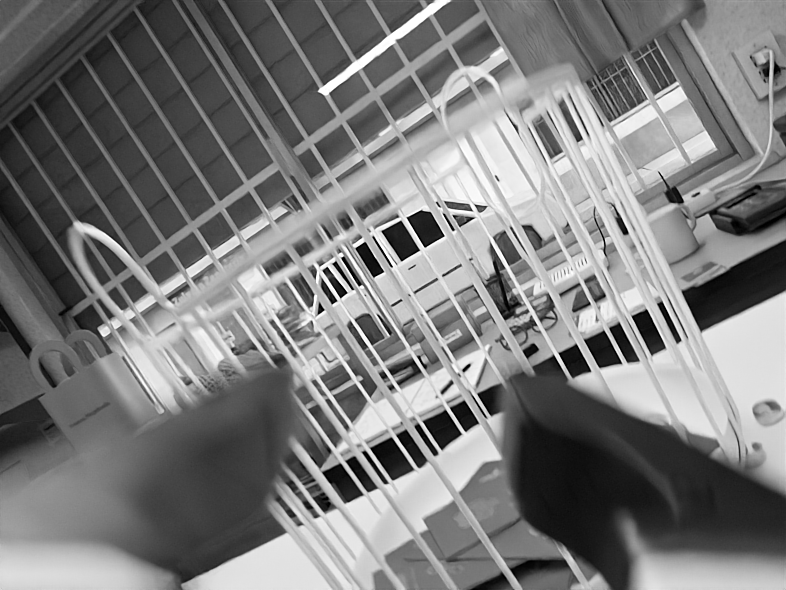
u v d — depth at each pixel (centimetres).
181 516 9.5
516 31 145.3
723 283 96.2
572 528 10.2
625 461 9.1
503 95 35.4
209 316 61.2
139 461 8.6
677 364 56.5
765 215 100.5
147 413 10.1
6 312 199.3
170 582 5.7
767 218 100.5
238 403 10.6
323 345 157.4
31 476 8.3
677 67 150.5
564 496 10.1
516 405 11.1
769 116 140.7
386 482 120.1
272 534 197.7
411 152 33.0
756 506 7.8
